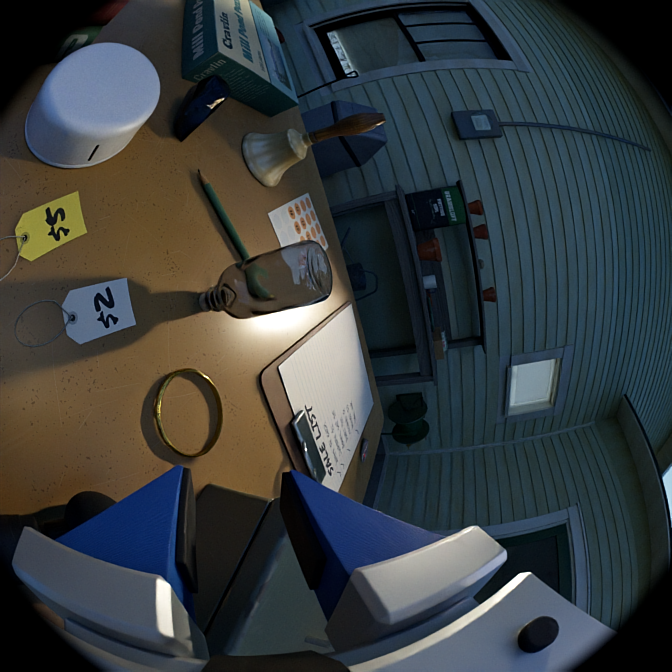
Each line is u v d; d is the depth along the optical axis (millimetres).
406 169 1656
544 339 1839
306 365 334
